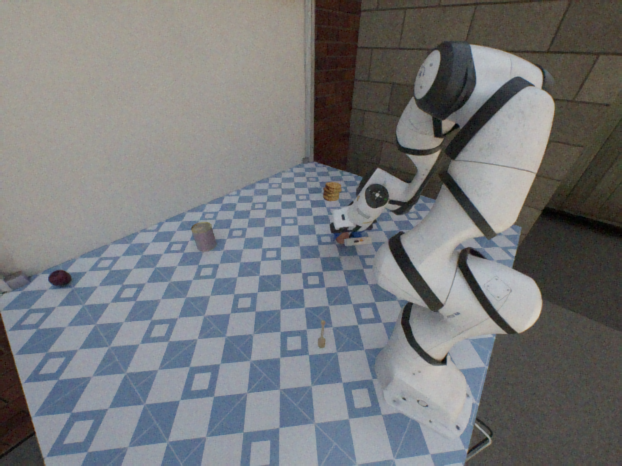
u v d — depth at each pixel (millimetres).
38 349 660
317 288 846
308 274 897
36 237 836
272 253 984
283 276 887
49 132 768
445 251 379
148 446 506
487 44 1391
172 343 681
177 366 632
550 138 1406
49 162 792
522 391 1297
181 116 1038
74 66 755
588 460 1082
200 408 560
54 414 546
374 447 512
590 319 1657
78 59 756
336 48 1663
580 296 1993
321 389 597
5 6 627
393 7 1580
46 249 868
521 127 315
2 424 1016
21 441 1092
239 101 1213
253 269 912
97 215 945
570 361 1428
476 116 340
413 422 548
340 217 812
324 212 1237
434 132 528
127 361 640
